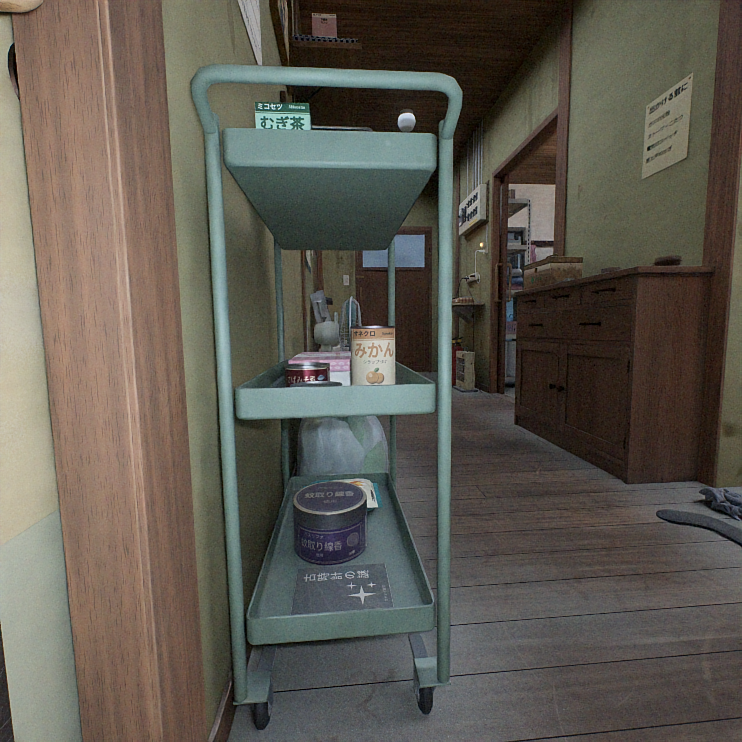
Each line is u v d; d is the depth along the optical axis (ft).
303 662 2.146
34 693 0.968
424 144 1.506
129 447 1.012
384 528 2.584
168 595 1.161
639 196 5.355
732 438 4.310
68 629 1.092
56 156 0.931
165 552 1.148
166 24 1.328
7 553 0.899
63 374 0.981
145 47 1.094
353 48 5.027
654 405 4.407
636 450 4.443
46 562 1.017
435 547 3.253
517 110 8.832
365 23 7.364
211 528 1.670
